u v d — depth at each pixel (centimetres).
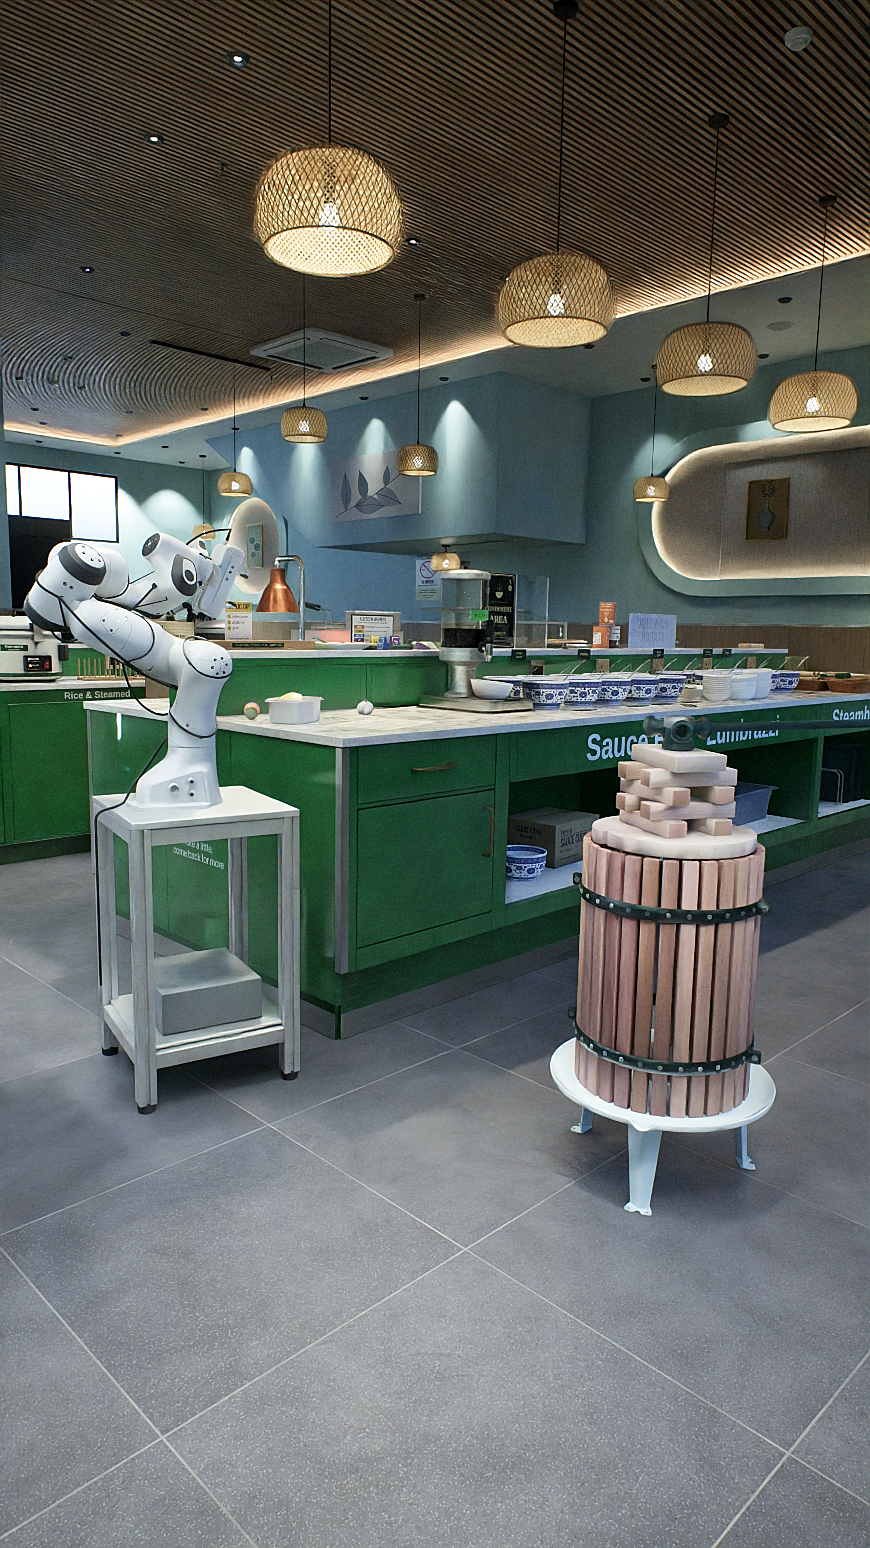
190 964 246.0
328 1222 181.8
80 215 587.2
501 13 388.2
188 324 798.2
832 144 487.2
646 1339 153.0
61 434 1266.3
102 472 1378.5
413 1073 243.4
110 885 244.5
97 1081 236.3
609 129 476.3
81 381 988.0
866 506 809.0
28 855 454.6
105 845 243.3
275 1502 123.4
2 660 446.1
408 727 275.7
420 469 721.9
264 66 427.7
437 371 900.4
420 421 973.1
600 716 322.8
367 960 262.9
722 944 180.8
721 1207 188.6
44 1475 126.8
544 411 944.5
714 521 905.6
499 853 296.3
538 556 1058.3
